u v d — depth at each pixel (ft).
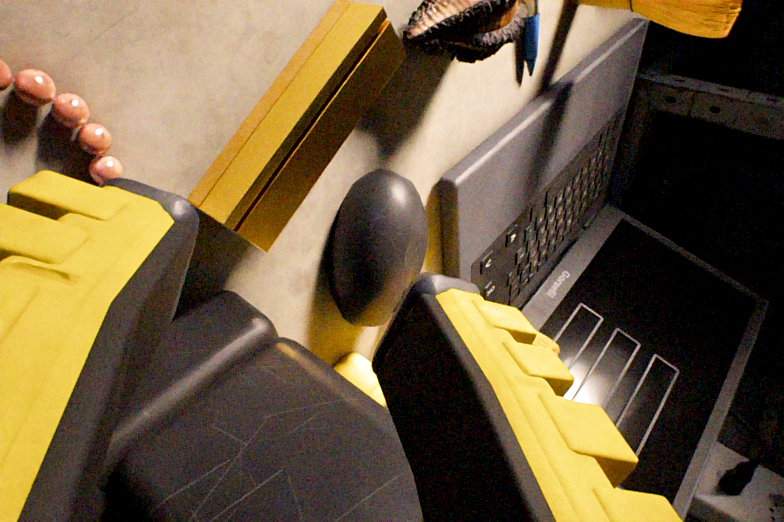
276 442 0.440
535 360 0.219
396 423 0.239
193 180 0.557
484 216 1.100
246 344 0.544
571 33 1.187
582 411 0.196
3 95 0.384
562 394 0.224
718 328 1.643
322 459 0.424
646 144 2.139
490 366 0.205
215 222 0.606
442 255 1.142
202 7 0.480
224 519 0.389
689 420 1.434
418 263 0.836
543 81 1.176
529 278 1.563
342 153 0.734
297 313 0.812
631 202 2.428
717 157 2.542
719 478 1.708
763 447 1.510
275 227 0.577
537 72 1.130
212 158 0.564
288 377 0.494
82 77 0.424
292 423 0.454
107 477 0.457
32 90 0.375
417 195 0.777
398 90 0.772
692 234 2.949
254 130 0.558
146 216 0.187
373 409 0.464
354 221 0.752
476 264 1.179
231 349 0.535
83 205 0.170
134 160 0.493
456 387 0.204
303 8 0.572
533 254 1.487
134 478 0.425
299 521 0.385
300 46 0.593
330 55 0.560
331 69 0.548
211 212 0.531
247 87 0.560
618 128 1.685
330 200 0.758
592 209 1.874
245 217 0.539
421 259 0.843
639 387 1.486
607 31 1.374
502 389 0.194
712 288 1.746
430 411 0.216
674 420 1.430
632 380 1.499
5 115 0.390
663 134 2.173
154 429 0.482
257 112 0.570
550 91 1.166
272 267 0.720
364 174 0.795
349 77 0.567
